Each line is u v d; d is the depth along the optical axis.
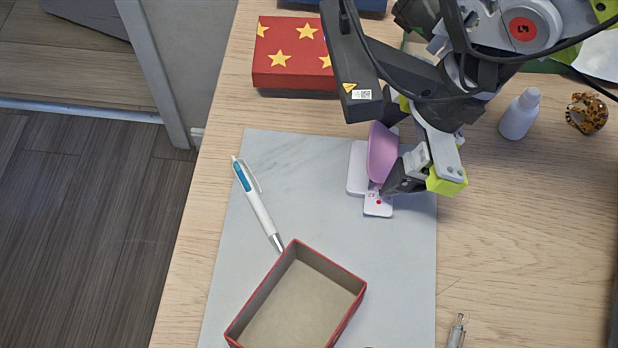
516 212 0.596
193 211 0.600
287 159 0.627
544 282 0.558
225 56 0.707
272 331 0.529
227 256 0.570
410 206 0.597
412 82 0.477
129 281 1.328
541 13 0.372
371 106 0.418
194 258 0.573
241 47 0.714
